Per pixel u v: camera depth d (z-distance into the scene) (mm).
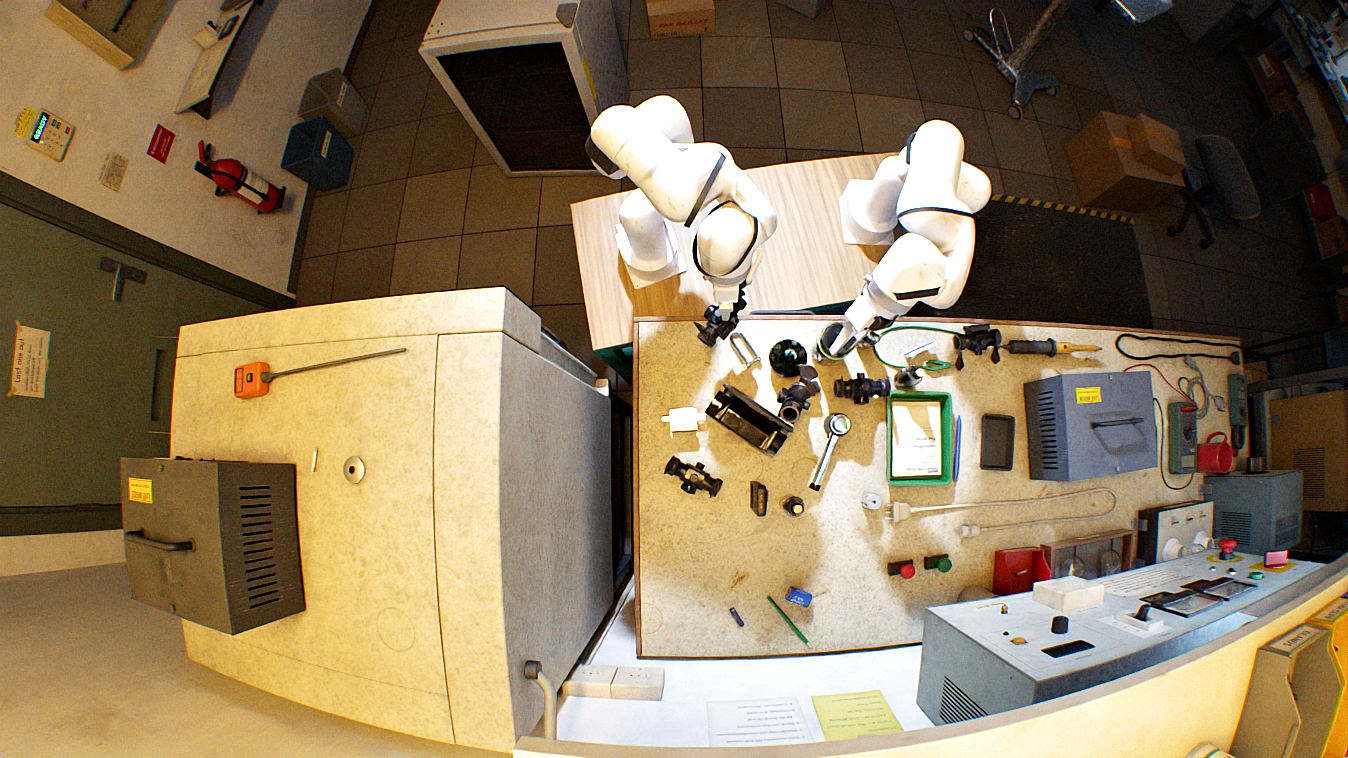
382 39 2205
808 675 872
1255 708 210
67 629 496
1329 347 1020
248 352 597
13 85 409
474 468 564
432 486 564
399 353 583
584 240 1228
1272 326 1794
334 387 583
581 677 818
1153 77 1997
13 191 534
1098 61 2014
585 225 1232
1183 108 1966
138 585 421
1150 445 817
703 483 957
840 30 2068
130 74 864
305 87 1853
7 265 573
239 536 452
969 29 1975
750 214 680
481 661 539
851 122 2006
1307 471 750
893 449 985
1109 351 990
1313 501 713
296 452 577
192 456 586
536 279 1986
